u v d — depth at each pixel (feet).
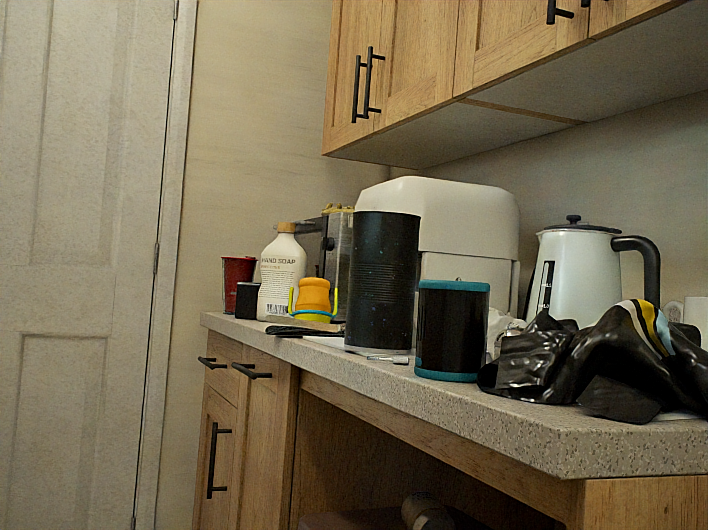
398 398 2.516
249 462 4.710
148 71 6.715
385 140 5.792
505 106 4.518
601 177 4.619
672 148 4.097
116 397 6.591
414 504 3.513
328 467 4.051
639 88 3.966
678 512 1.840
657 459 1.814
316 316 4.595
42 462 6.359
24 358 6.327
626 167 4.420
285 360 3.801
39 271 6.341
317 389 3.721
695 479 1.864
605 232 3.583
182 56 6.789
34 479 6.334
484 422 2.005
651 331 2.170
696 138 3.947
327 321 4.646
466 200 4.299
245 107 7.075
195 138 6.879
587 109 4.457
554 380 2.094
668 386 2.066
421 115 4.906
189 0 6.817
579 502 1.742
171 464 6.780
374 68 5.632
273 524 4.024
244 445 4.820
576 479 1.757
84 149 6.503
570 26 3.402
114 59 6.610
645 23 3.065
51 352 6.389
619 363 2.139
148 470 6.653
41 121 6.366
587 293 3.523
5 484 6.237
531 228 5.267
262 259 5.308
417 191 4.208
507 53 3.886
